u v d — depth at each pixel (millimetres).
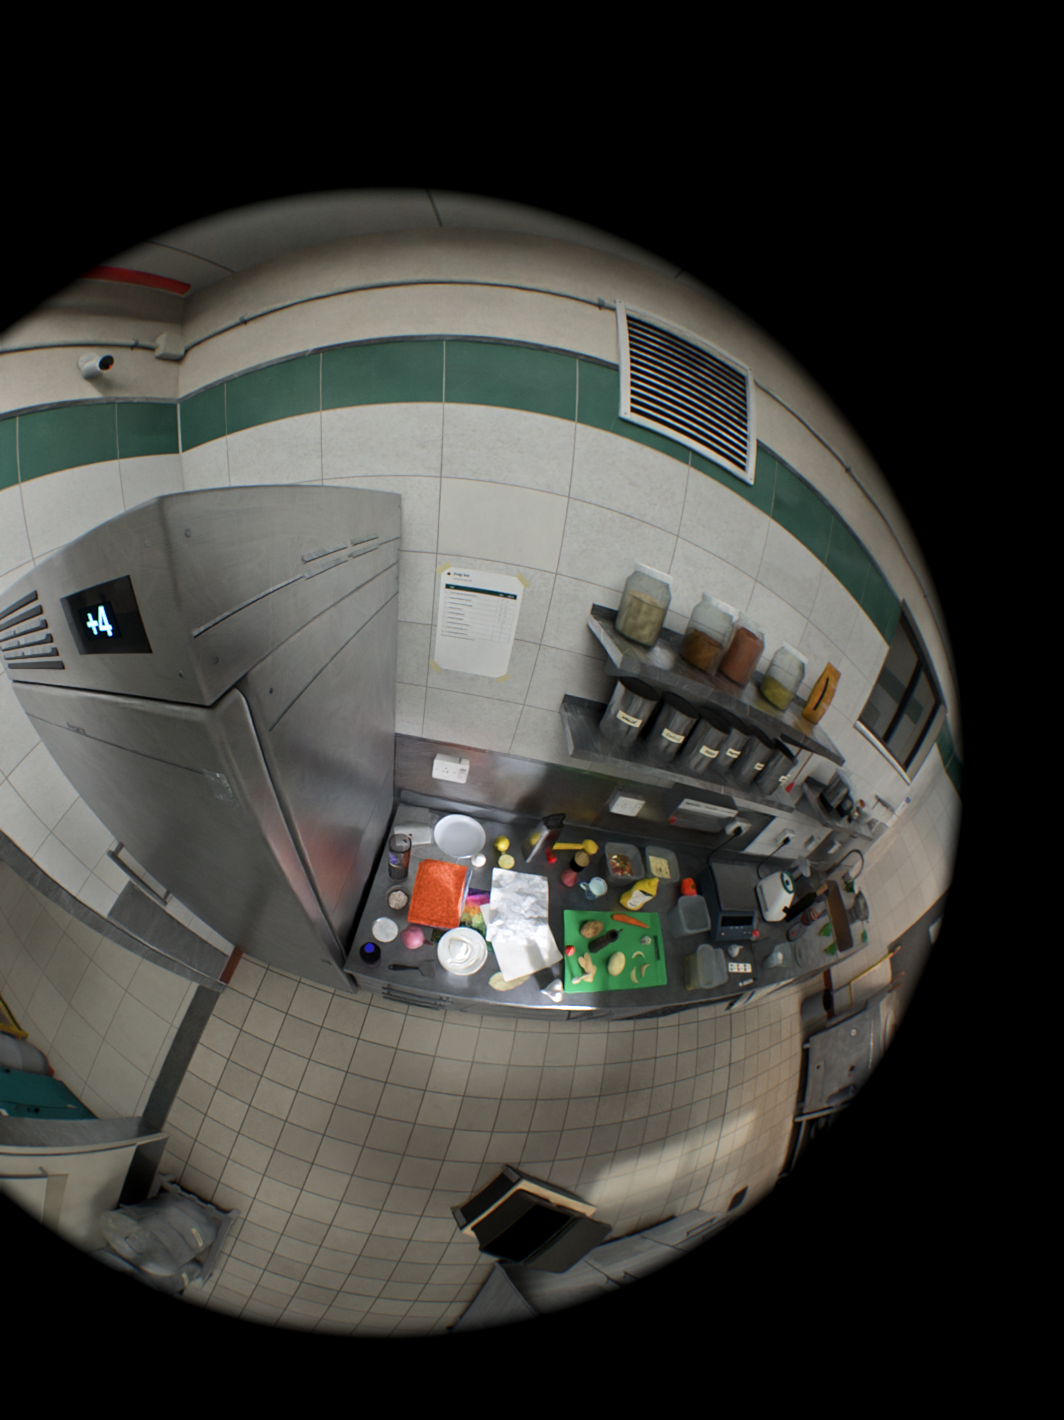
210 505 172
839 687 360
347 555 424
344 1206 541
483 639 837
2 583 292
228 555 212
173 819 433
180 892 875
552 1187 485
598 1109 835
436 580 763
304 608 354
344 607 465
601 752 724
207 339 283
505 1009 1043
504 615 774
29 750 474
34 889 1596
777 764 537
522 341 256
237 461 609
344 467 600
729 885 841
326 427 525
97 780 466
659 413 263
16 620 237
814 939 528
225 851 443
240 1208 423
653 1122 634
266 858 408
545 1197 403
